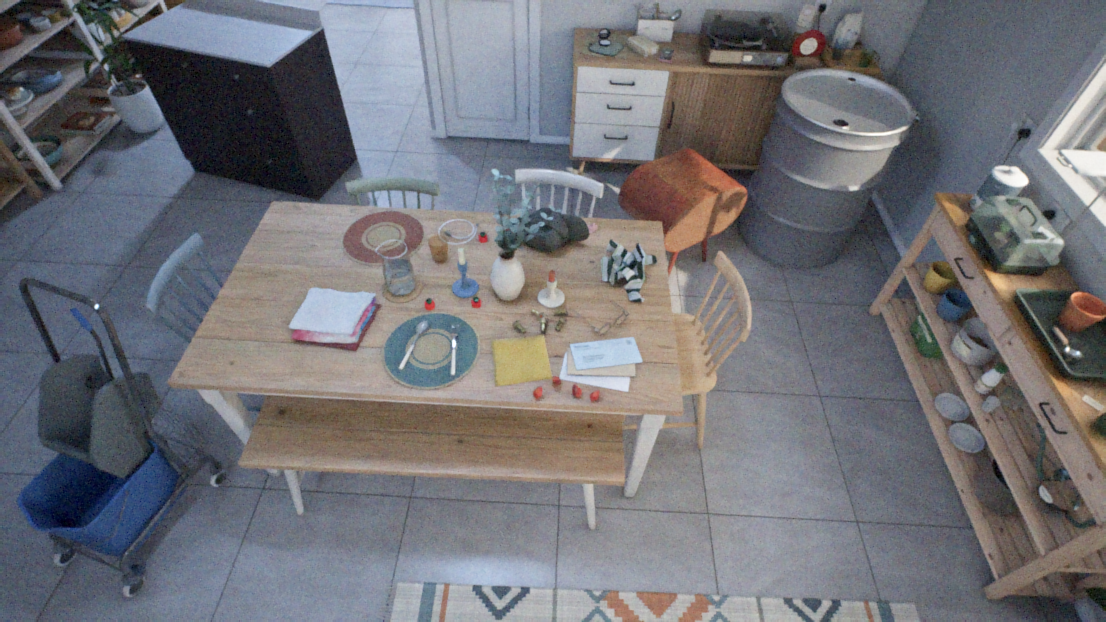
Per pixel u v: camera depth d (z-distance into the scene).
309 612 2.077
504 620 2.074
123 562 1.998
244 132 3.332
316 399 2.136
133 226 3.390
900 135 2.765
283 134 3.248
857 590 2.180
